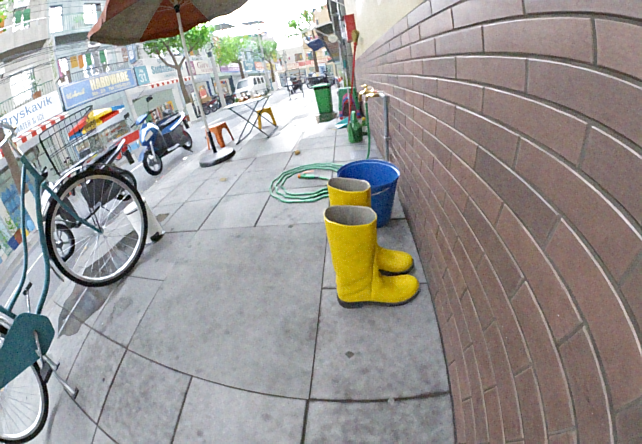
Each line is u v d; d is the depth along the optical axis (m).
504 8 0.135
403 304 0.687
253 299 0.807
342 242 0.527
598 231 0.102
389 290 0.669
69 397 0.365
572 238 0.143
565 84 0.106
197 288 0.883
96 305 0.829
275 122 3.425
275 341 0.659
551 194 0.177
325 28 7.308
